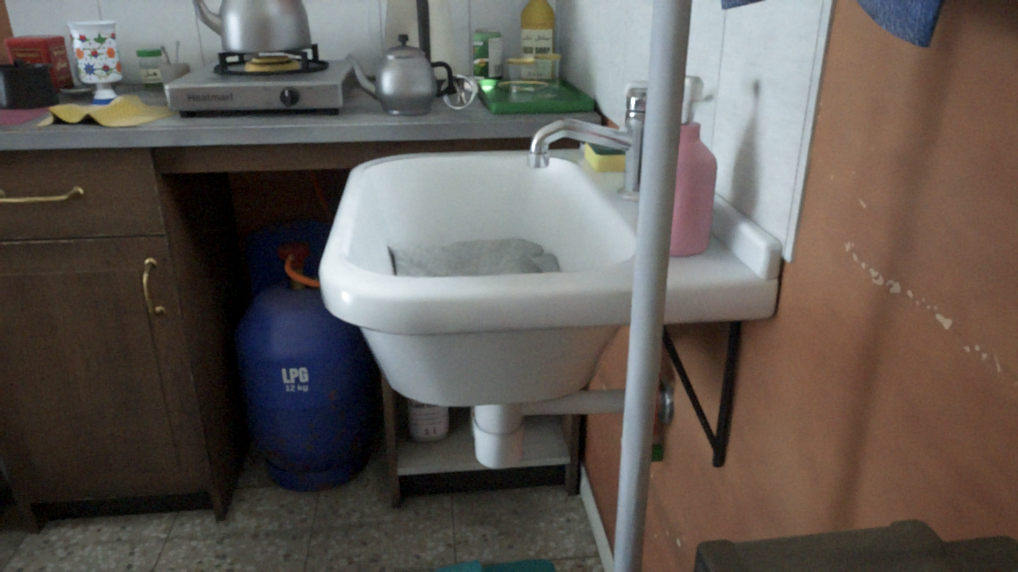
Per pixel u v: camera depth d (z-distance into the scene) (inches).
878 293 21.52
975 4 17.28
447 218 44.88
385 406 61.20
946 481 18.98
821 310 24.72
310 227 66.43
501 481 67.41
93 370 56.35
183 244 56.47
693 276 27.47
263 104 51.53
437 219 44.83
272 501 66.26
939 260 18.88
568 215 41.92
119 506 64.18
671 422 41.11
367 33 66.76
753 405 30.36
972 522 18.11
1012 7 16.20
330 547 61.01
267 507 65.53
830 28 23.35
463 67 68.77
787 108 26.11
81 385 56.73
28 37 60.82
